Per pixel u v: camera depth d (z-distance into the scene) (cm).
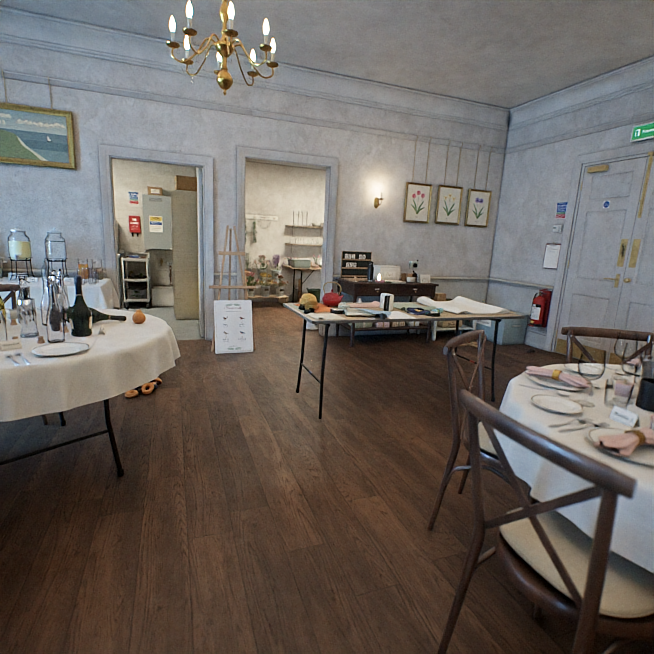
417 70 457.0
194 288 620.9
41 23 382.6
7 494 198.4
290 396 339.9
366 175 535.0
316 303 308.9
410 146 547.6
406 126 539.7
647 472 100.0
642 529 95.6
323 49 417.9
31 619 135.8
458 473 236.2
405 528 188.2
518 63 428.0
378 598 150.3
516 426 93.9
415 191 561.9
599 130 467.1
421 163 558.3
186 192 589.3
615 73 433.2
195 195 594.2
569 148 503.8
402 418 307.5
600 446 108.6
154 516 188.0
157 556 164.9
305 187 819.7
